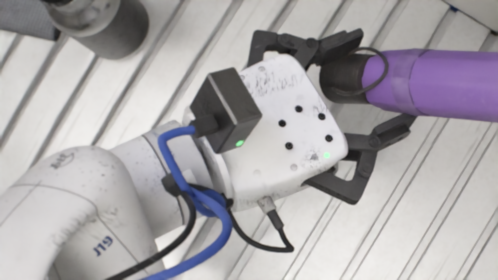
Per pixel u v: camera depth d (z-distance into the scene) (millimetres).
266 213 601
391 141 644
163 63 797
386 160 792
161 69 797
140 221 483
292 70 625
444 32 800
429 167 792
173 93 796
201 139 583
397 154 792
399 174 791
